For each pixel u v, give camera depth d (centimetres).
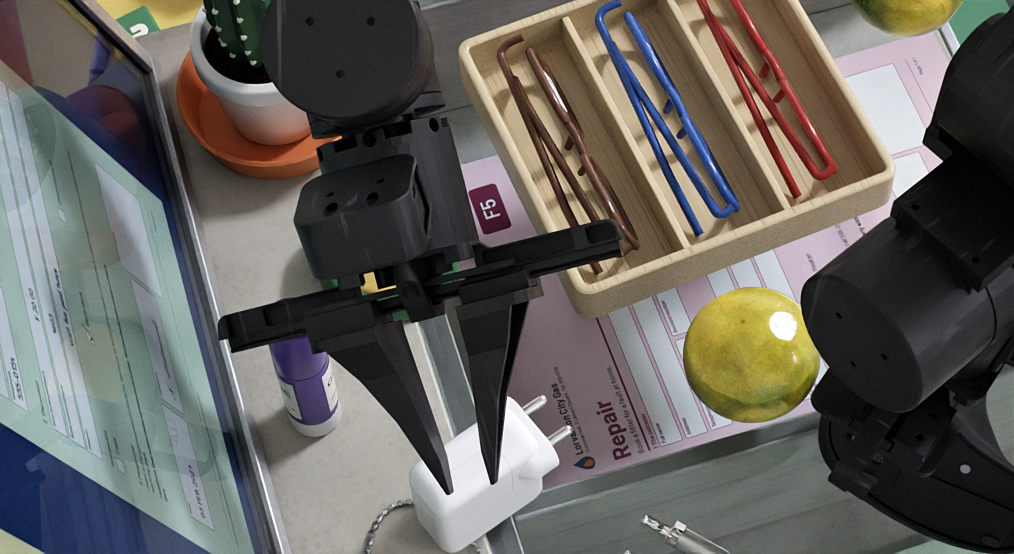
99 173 105.5
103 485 90.0
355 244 87.1
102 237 102.3
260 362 111.5
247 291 113.4
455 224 94.9
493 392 95.3
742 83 114.8
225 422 107.7
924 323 82.5
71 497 86.7
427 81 94.8
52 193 98.6
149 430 97.5
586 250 95.4
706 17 116.7
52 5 109.4
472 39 116.6
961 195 84.1
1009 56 80.2
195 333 108.9
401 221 86.7
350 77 88.2
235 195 116.2
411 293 94.7
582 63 116.7
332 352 94.3
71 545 84.7
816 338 87.2
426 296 94.8
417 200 89.2
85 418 91.3
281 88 88.3
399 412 95.9
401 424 96.0
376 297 95.2
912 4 115.0
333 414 108.5
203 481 101.2
